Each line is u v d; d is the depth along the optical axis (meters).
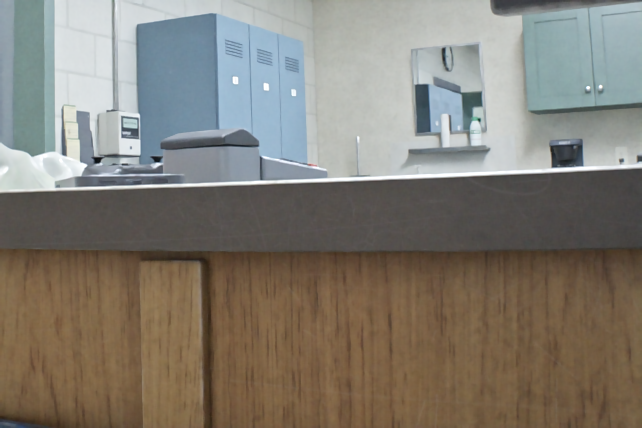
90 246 0.493
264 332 0.470
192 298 0.485
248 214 0.444
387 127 6.147
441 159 5.926
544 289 0.397
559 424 0.388
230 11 5.461
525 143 5.649
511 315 0.404
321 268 0.456
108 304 0.523
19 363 0.556
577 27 5.222
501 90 5.754
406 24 6.126
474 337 0.412
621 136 5.338
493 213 0.382
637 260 0.377
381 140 6.163
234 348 0.478
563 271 0.394
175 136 0.926
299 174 0.967
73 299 0.537
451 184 0.392
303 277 0.461
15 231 0.522
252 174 0.902
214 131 0.906
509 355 0.403
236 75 4.482
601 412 0.379
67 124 4.063
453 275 0.420
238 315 0.478
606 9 5.131
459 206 0.390
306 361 0.456
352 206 0.416
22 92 2.703
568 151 5.127
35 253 0.555
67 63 4.121
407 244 0.401
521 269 0.404
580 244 0.361
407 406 0.426
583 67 5.182
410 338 0.429
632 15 5.056
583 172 0.363
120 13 4.501
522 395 0.398
